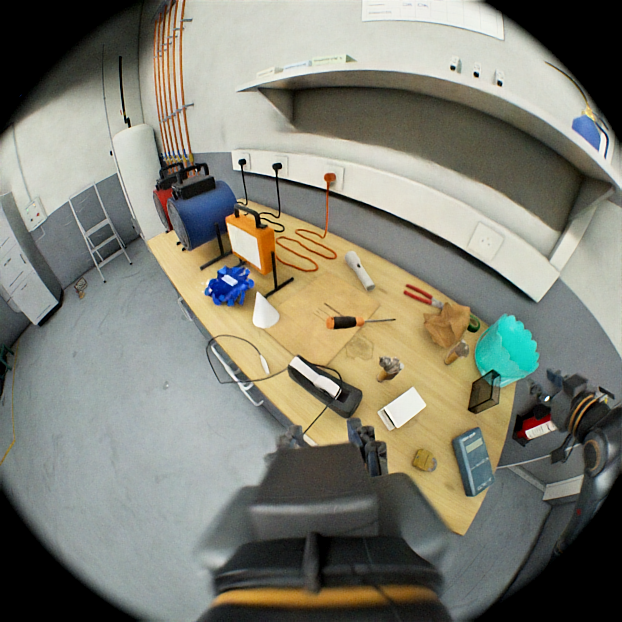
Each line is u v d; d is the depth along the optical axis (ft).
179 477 2.747
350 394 1.182
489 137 0.859
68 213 4.710
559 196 0.635
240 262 2.216
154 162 5.214
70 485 1.503
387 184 1.741
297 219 3.076
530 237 1.055
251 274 2.169
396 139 1.463
